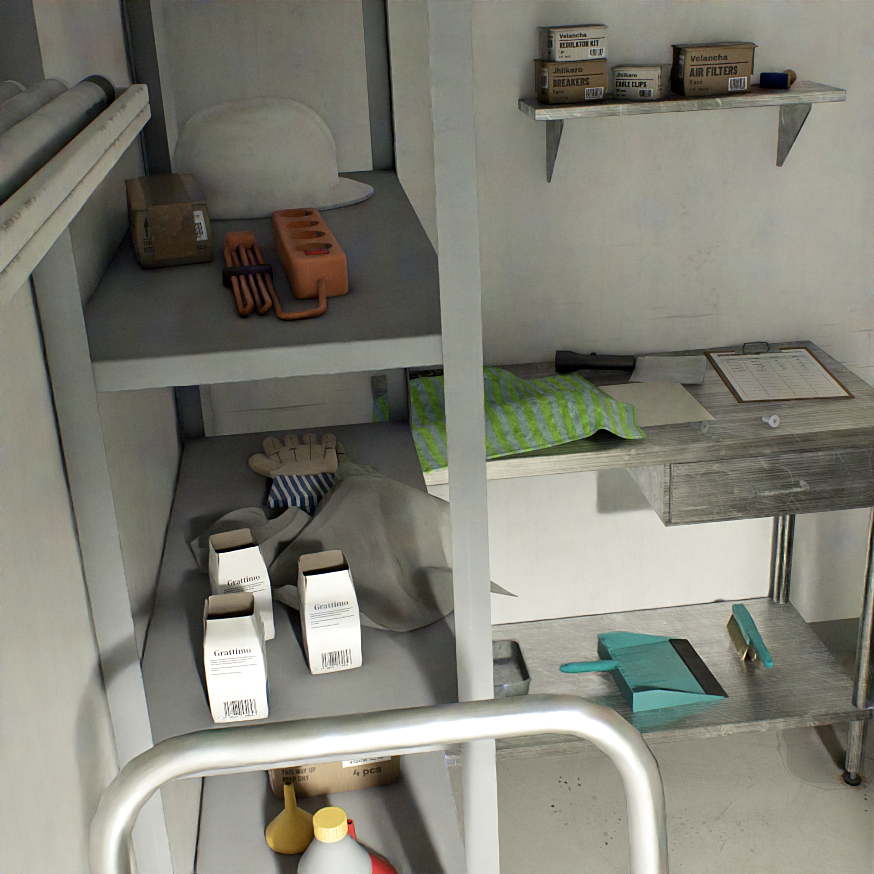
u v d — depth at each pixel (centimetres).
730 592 298.3
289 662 136.7
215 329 112.8
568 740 248.0
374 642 139.8
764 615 289.4
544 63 233.6
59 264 101.8
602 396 231.3
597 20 243.7
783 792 260.2
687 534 290.7
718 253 265.1
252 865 168.2
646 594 295.6
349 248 140.6
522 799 262.0
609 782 265.9
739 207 261.8
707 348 273.2
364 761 180.3
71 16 133.4
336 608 131.5
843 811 253.8
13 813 83.6
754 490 226.2
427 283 124.6
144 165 181.3
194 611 148.3
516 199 255.4
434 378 249.0
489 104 247.4
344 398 267.4
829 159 260.2
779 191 261.5
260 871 167.1
